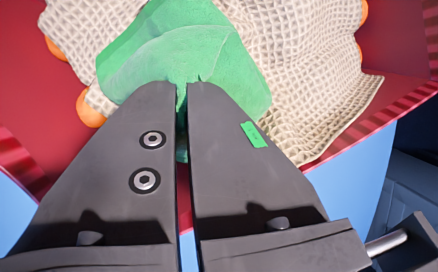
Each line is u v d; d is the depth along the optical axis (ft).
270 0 0.470
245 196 0.173
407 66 0.663
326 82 0.628
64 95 0.555
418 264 0.173
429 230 0.173
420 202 2.716
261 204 0.171
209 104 0.259
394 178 3.362
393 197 3.312
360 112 0.600
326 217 0.173
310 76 0.621
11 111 0.387
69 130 0.540
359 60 0.749
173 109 0.238
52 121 0.485
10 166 0.352
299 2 0.480
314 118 0.635
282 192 0.184
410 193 2.905
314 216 0.171
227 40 0.348
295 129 0.588
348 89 0.700
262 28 0.535
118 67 0.413
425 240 0.171
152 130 0.206
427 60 0.585
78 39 0.442
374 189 1.238
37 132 0.429
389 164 3.831
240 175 0.188
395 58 0.691
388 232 0.216
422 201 2.676
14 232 0.800
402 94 0.604
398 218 3.233
